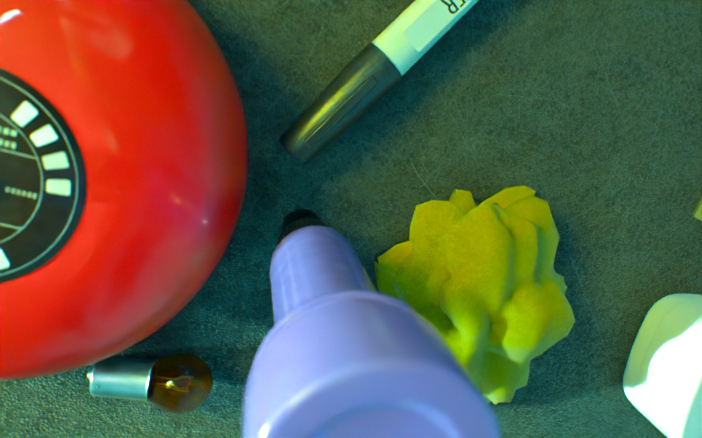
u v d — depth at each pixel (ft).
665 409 0.813
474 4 0.721
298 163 0.729
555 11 0.745
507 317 0.724
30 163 0.494
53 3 0.475
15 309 0.526
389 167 0.755
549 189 0.811
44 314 0.534
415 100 0.738
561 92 0.776
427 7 0.659
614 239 0.855
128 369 0.709
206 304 0.754
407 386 0.298
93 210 0.516
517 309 0.722
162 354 0.760
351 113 0.671
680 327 0.820
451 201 0.760
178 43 0.527
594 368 0.912
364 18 0.699
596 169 0.818
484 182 0.788
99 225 0.520
